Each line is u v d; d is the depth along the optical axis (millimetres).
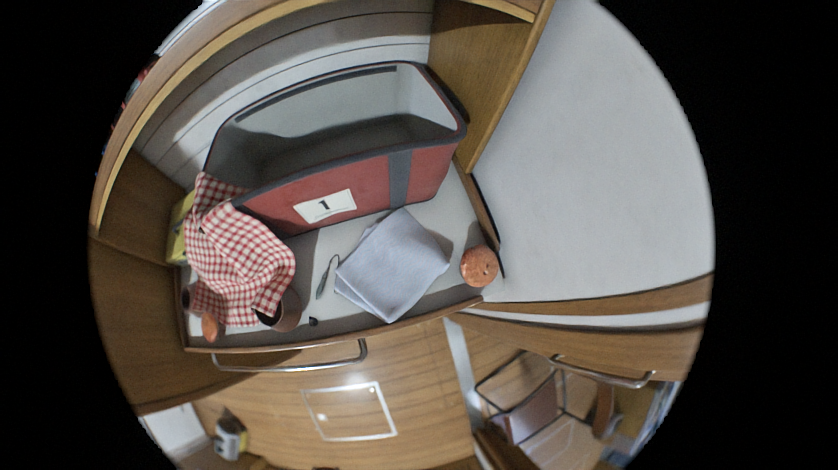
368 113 422
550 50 104
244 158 366
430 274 373
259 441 852
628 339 101
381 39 272
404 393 1095
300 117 363
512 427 644
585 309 189
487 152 356
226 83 212
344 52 285
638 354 78
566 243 221
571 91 119
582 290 198
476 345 1183
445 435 996
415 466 900
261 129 341
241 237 278
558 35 75
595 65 63
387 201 380
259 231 286
